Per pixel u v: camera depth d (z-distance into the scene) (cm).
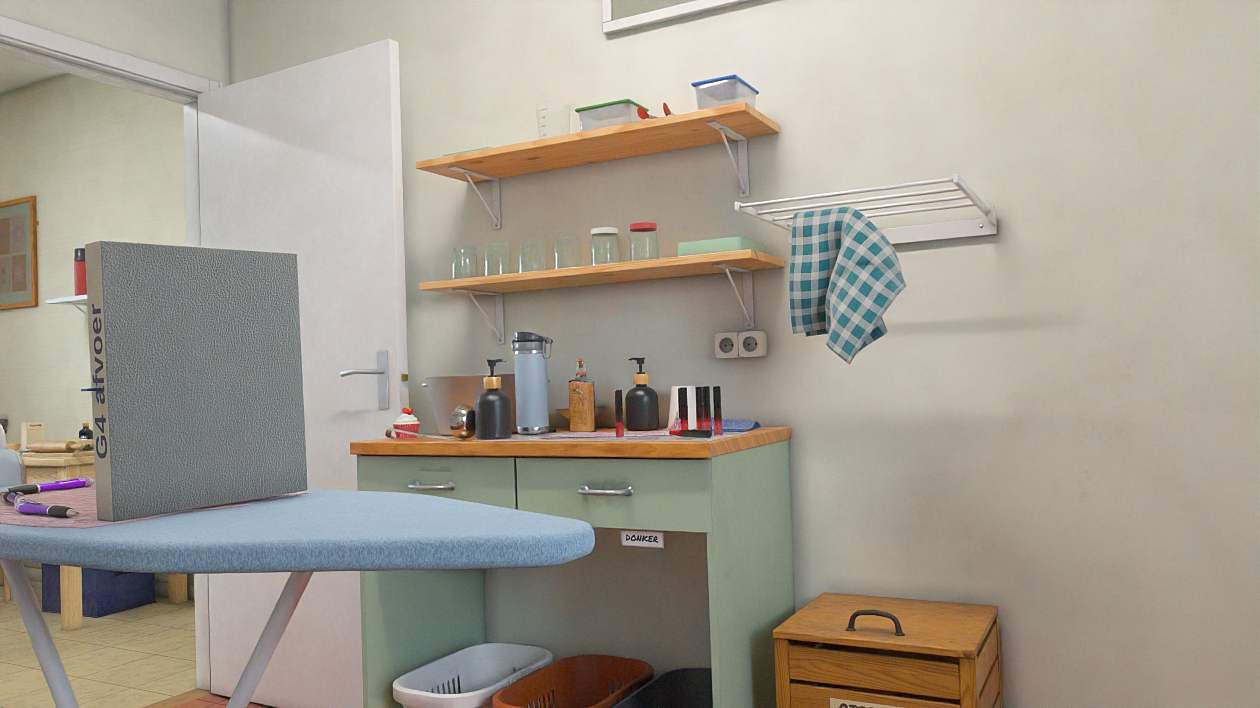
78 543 89.1
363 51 278.5
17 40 268.0
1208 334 191.4
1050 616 205.0
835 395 227.9
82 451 431.2
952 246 215.2
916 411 218.8
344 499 112.7
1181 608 193.3
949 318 215.4
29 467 423.9
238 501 110.1
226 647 308.6
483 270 278.5
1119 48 199.4
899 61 221.2
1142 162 197.2
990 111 211.6
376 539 83.1
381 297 274.2
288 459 115.5
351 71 281.0
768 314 236.2
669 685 233.9
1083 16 202.7
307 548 83.1
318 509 104.2
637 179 254.2
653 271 233.5
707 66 244.6
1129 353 198.1
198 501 106.2
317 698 286.8
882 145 223.0
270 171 299.0
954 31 215.4
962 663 177.4
